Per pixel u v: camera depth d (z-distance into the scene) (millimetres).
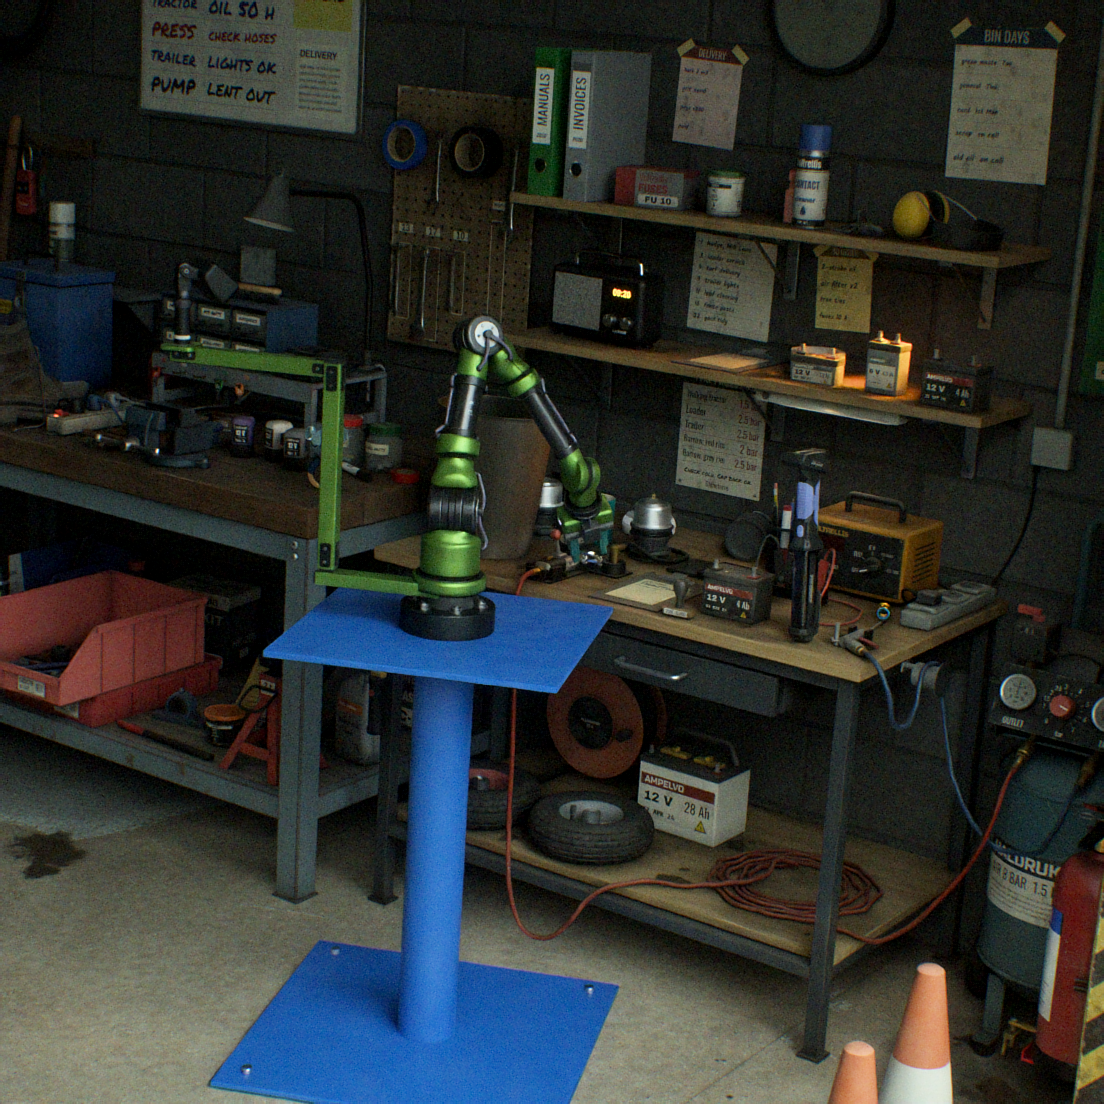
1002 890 4133
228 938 4508
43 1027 4090
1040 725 3999
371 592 4133
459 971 4394
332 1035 4100
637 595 4272
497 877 4896
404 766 4929
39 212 5873
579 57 4521
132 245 5695
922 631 4175
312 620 3935
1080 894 3730
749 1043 4204
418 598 3939
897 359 4277
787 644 4038
